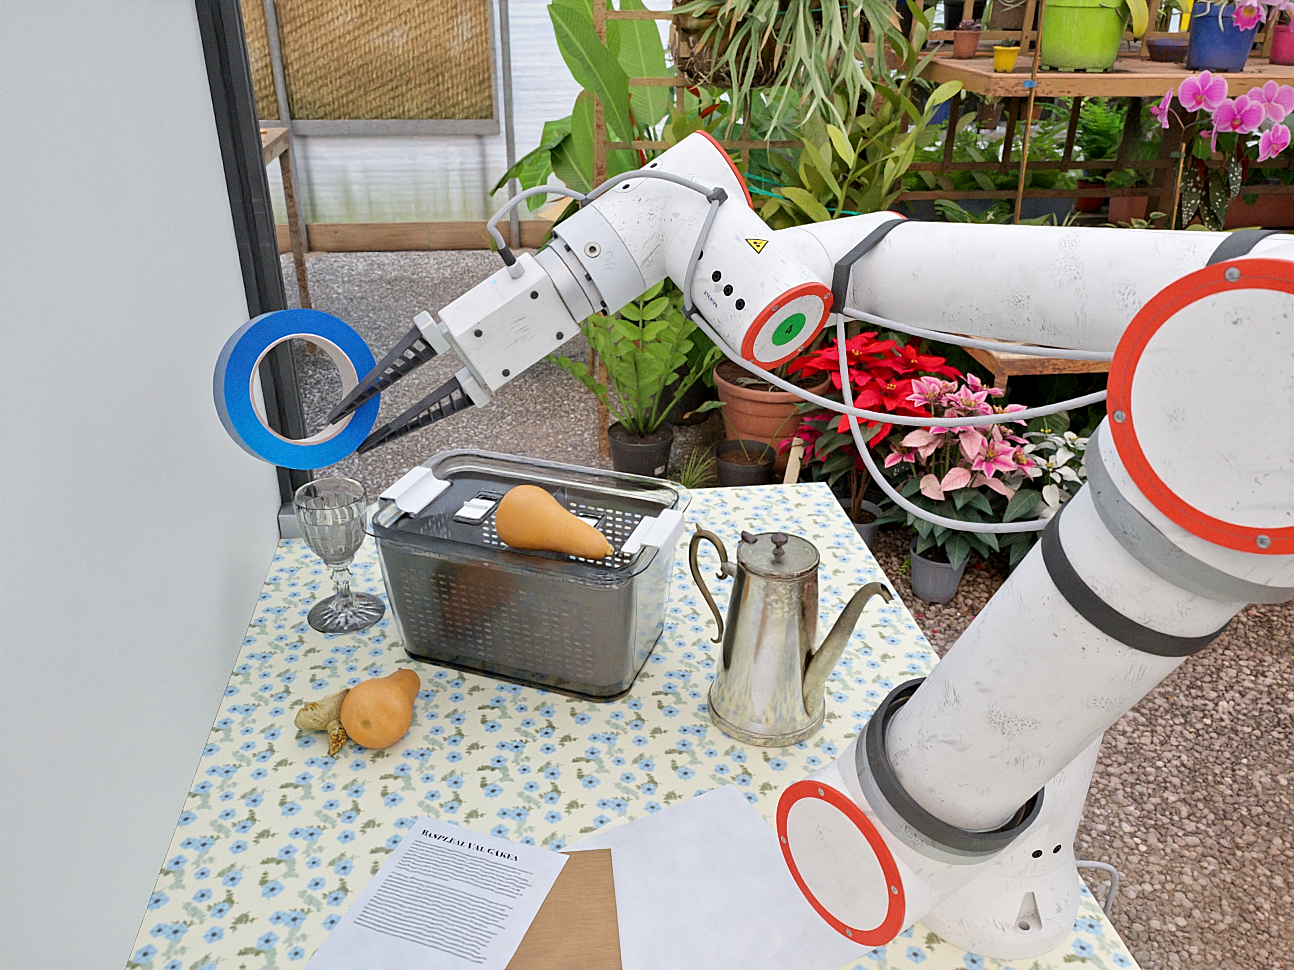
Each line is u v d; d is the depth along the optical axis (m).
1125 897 1.740
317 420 3.497
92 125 0.810
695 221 0.739
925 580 2.496
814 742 1.025
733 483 2.962
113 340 0.829
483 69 5.197
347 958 0.795
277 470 1.367
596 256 0.754
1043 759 0.565
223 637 1.088
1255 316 0.382
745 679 1.001
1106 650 0.498
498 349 0.771
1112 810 1.919
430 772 0.980
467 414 3.557
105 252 0.823
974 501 2.325
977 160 3.277
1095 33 2.350
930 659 1.150
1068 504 0.520
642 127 3.536
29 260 0.690
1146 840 1.853
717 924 0.827
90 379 0.780
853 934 0.696
